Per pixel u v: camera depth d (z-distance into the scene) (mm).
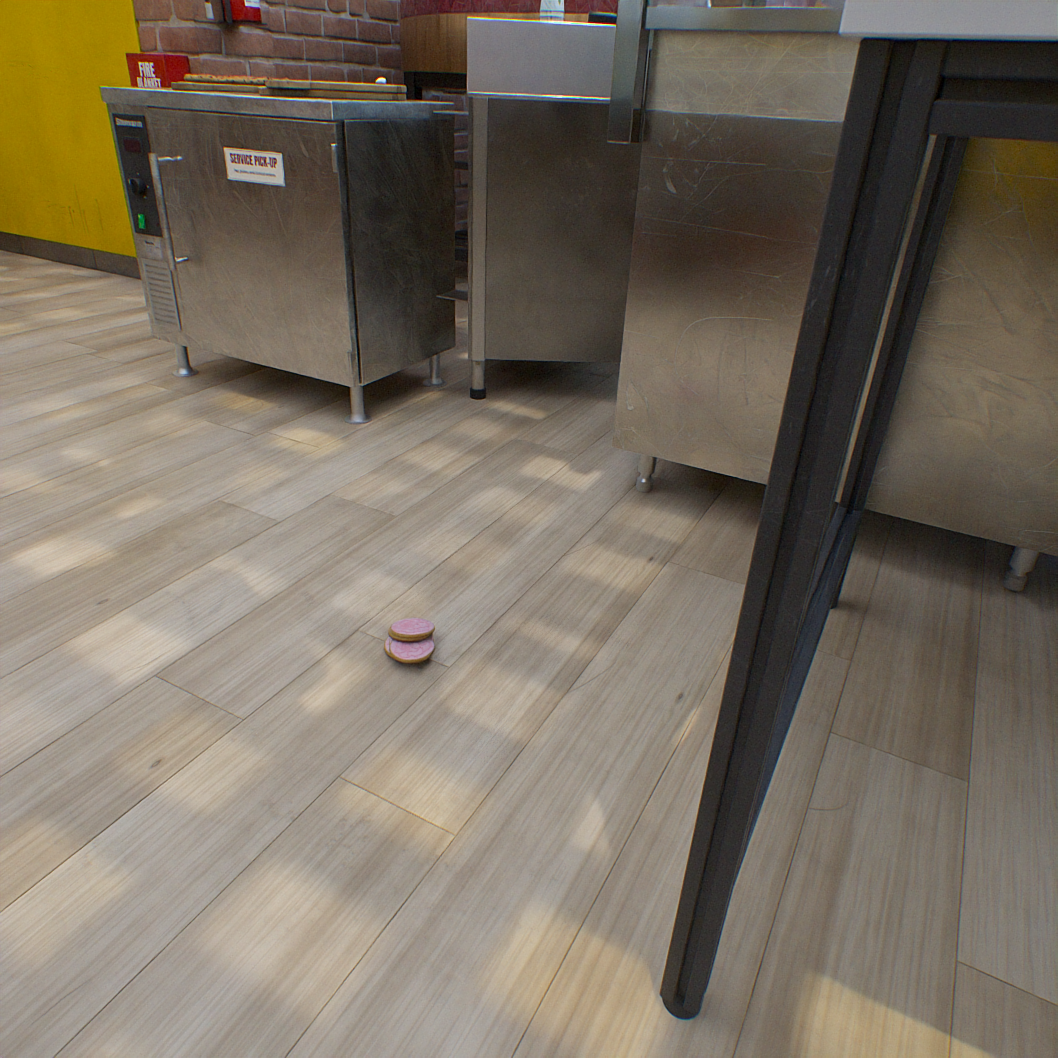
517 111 2090
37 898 937
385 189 2054
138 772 1110
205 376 2556
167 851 1000
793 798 1120
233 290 2226
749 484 2021
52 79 3417
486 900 960
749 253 1547
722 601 1548
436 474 1993
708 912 754
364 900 953
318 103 1831
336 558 1625
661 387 1754
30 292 3389
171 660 1323
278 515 1773
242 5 2948
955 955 924
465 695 1279
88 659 1316
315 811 1065
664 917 950
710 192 1535
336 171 1882
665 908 961
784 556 571
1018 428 1449
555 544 1713
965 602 1582
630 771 1151
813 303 481
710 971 833
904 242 1412
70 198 3683
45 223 3847
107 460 1982
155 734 1175
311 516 1776
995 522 1536
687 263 1613
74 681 1268
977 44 394
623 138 1521
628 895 974
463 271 4147
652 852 1030
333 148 1857
